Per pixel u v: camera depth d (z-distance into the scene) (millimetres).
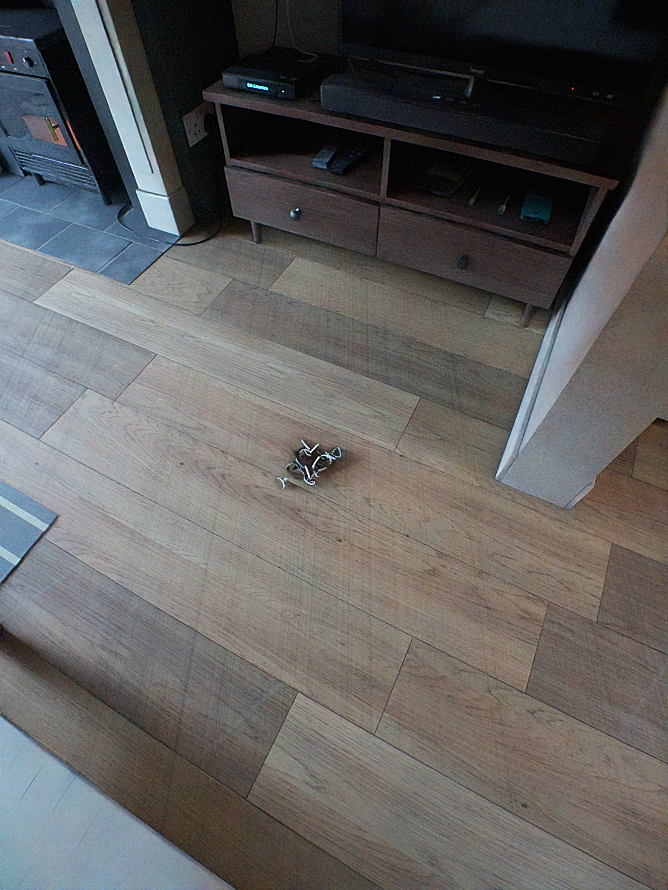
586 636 884
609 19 841
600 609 910
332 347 1308
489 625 899
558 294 1412
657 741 785
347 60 1247
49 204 1744
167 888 525
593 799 744
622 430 772
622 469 1079
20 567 979
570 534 996
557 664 858
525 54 946
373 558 977
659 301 576
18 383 1260
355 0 1007
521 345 1299
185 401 1214
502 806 744
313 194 1260
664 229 525
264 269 1501
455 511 1031
